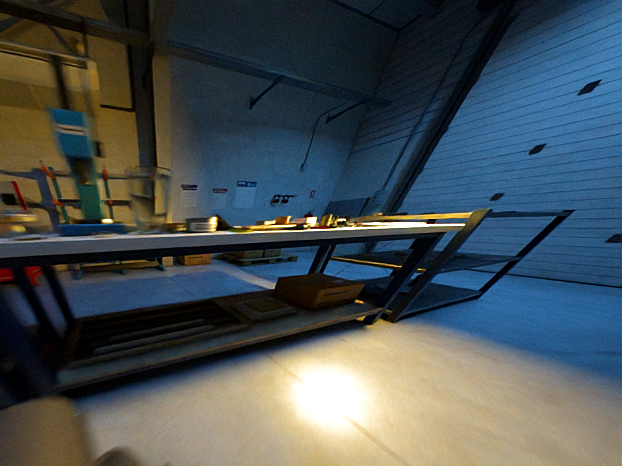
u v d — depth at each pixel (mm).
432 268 1051
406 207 2911
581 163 1815
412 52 2633
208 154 2781
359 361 917
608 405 678
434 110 2568
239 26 2183
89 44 1918
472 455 544
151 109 2315
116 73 2079
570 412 657
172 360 771
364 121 3228
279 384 797
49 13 1470
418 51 2587
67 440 313
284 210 3715
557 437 583
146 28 1970
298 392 757
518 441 575
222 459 547
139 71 2125
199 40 2143
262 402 719
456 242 962
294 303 1220
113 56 2008
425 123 2655
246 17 2163
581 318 1258
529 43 1924
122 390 785
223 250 564
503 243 2250
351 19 2470
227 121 2638
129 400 739
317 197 3799
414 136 2759
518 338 1065
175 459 550
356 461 536
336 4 2346
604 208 1765
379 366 883
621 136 1660
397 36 2726
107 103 2180
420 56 2580
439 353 960
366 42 2658
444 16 2361
